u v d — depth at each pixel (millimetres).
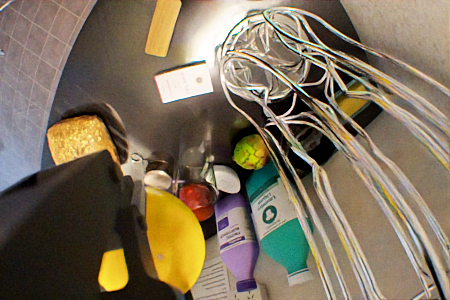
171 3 197
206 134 375
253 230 427
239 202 474
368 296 60
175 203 99
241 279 352
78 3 707
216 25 250
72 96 276
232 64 276
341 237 90
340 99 337
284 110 362
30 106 1018
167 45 235
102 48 239
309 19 251
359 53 291
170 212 90
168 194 105
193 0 220
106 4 197
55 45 821
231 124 368
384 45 237
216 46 271
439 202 204
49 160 353
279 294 376
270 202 370
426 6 90
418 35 139
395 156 328
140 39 245
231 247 399
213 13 237
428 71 165
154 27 214
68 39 829
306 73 304
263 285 412
